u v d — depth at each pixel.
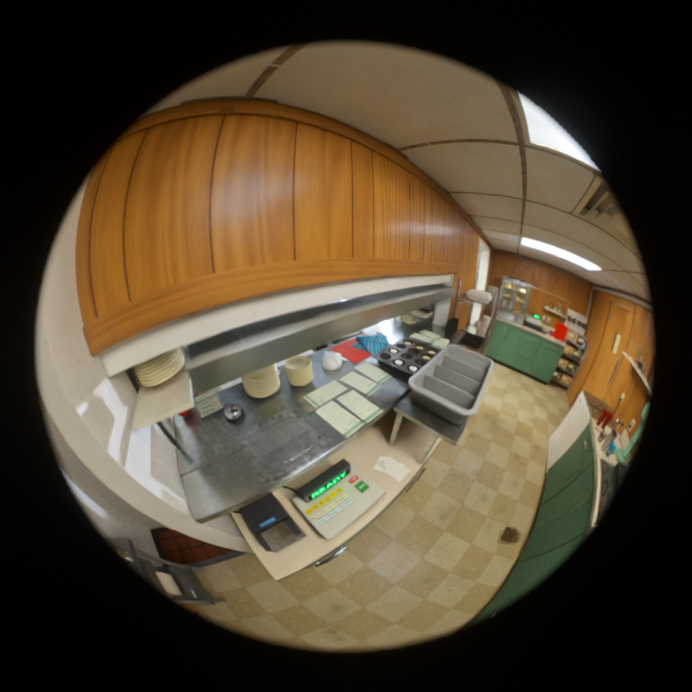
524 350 2.475
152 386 0.361
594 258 0.452
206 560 0.474
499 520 0.763
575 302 1.654
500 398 2.194
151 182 0.124
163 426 0.420
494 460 1.367
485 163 0.362
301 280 0.463
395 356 0.982
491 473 1.244
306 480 0.678
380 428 0.947
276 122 0.213
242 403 0.702
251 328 0.478
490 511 0.887
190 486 0.337
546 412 1.700
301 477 0.690
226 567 0.495
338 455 0.803
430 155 0.453
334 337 0.547
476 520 0.863
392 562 0.708
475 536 0.725
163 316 0.262
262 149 0.247
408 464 0.737
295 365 0.816
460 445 1.648
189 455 0.435
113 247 0.128
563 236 0.596
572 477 0.423
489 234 1.686
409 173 0.579
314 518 0.478
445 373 0.836
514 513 0.747
